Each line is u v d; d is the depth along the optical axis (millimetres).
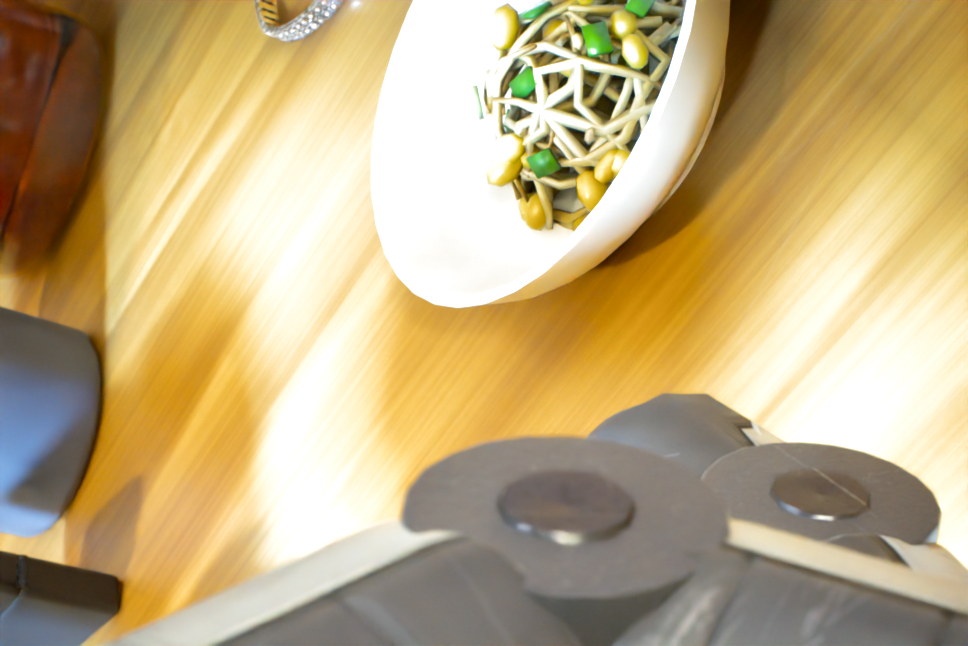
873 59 299
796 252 307
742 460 192
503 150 340
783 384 304
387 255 362
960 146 280
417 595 112
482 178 374
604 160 334
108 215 567
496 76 338
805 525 181
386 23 441
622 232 318
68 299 581
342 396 424
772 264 311
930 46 289
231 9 520
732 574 118
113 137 576
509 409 368
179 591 475
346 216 439
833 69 307
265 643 107
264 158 482
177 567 479
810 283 303
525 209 355
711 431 199
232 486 461
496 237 364
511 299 333
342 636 108
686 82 300
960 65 283
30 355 528
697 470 194
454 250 364
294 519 432
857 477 190
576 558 118
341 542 120
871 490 187
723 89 330
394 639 110
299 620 109
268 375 457
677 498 125
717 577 117
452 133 378
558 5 336
